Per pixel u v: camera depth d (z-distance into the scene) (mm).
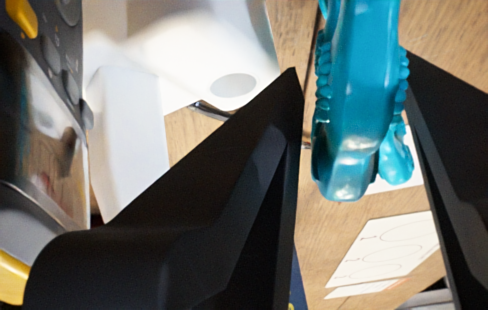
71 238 76
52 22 143
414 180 547
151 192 93
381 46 85
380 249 799
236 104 264
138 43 211
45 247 75
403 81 91
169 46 215
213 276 79
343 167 109
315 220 625
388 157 224
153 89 252
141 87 249
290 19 287
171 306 68
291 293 625
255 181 97
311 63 332
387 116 90
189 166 98
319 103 93
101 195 233
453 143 82
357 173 110
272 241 108
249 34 232
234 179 90
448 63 353
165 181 95
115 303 67
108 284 68
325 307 1266
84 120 158
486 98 90
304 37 303
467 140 82
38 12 132
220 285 81
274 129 109
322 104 93
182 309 70
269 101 113
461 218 71
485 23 319
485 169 75
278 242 107
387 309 1479
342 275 935
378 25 85
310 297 1106
